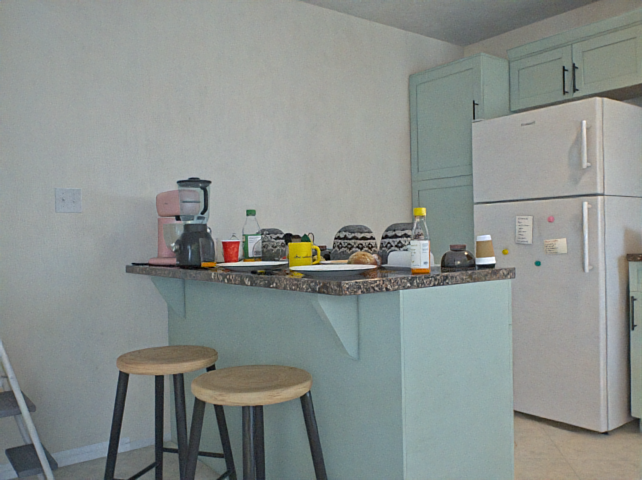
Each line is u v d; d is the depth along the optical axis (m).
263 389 1.474
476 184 3.362
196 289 2.647
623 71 3.112
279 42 3.361
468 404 1.774
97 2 2.739
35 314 2.571
